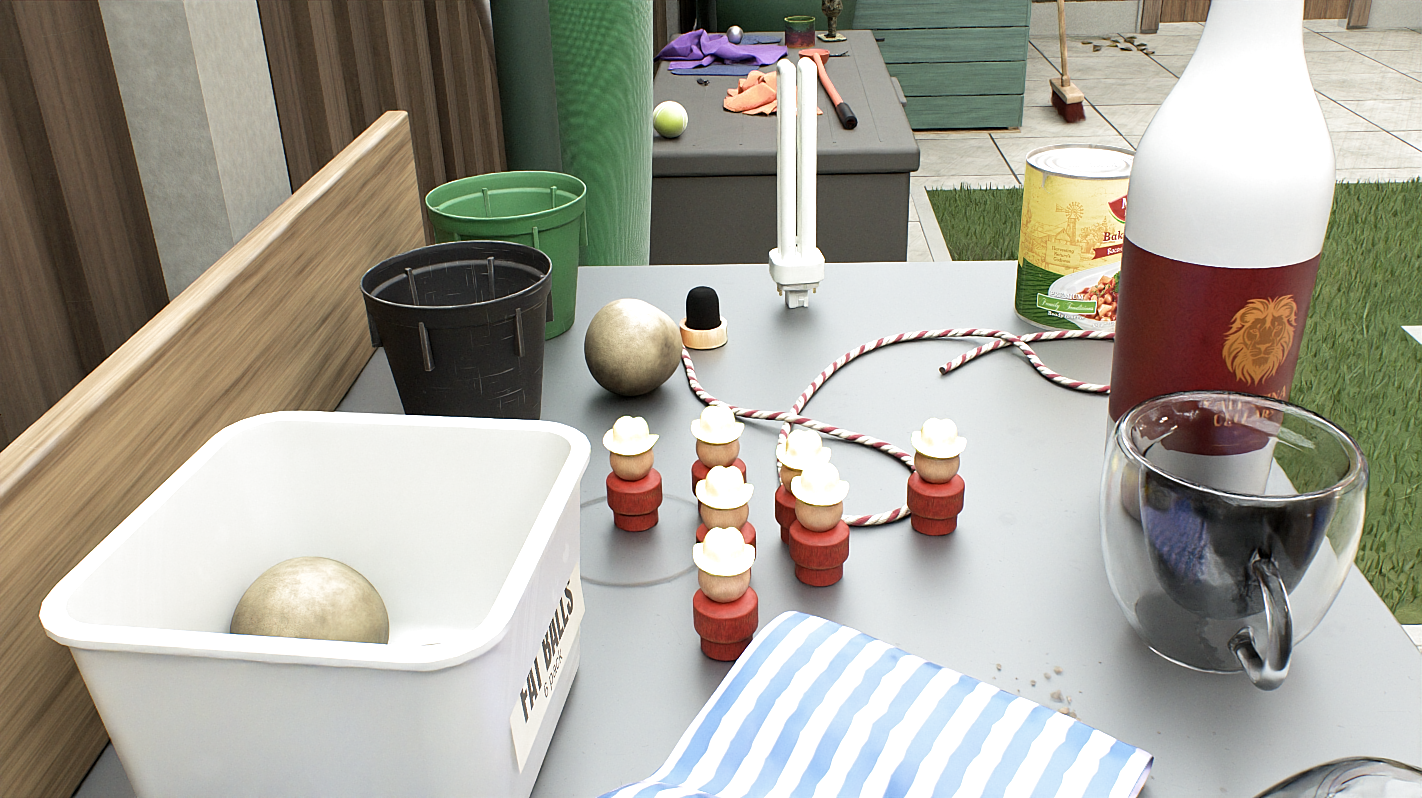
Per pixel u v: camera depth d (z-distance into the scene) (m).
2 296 0.577
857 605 0.540
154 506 0.435
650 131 1.849
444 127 1.367
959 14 4.356
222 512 0.475
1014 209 3.719
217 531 0.472
